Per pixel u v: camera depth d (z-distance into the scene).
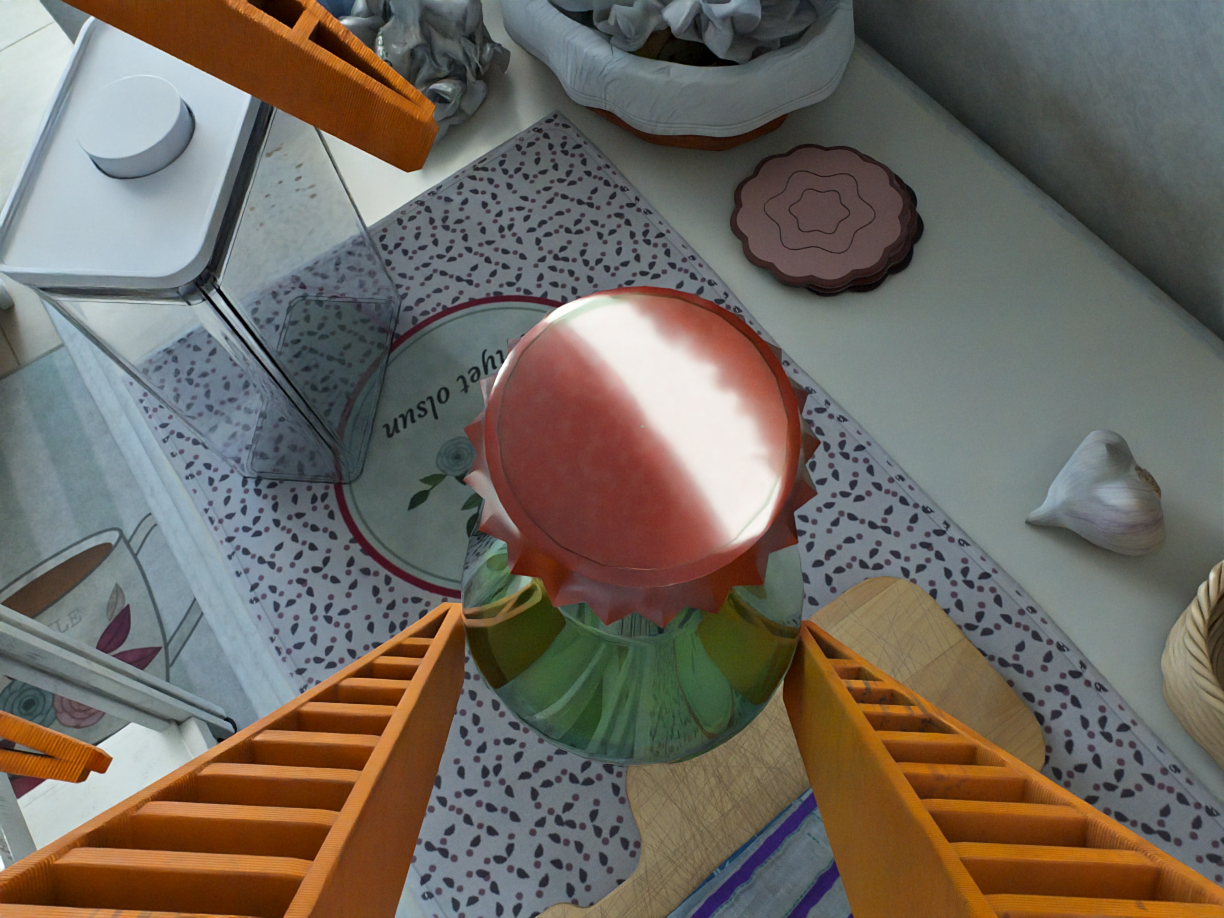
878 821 0.122
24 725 0.120
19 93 1.941
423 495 0.655
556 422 0.090
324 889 0.091
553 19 0.685
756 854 0.526
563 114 0.777
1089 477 0.561
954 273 0.680
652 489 0.088
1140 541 0.552
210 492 0.673
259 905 0.094
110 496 1.546
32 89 1.941
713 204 0.726
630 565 0.087
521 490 0.089
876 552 0.606
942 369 0.652
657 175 0.742
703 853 0.533
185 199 0.462
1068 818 0.113
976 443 0.628
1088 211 0.716
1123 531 0.549
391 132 0.165
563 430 0.090
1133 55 0.609
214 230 0.455
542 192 0.747
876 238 0.681
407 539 0.644
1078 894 0.104
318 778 0.113
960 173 0.713
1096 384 0.636
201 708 1.299
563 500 0.088
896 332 0.667
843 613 0.577
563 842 0.558
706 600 0.090
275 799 0.113
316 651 0.619
